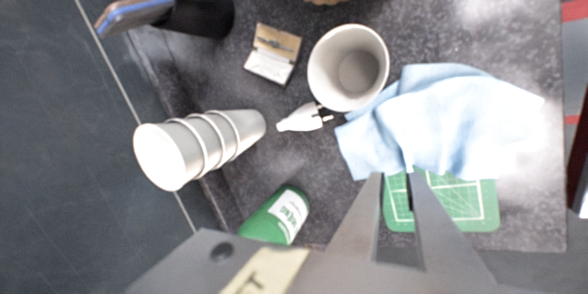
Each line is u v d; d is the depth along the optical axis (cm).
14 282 20.6
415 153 25.7
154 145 24.0
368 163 28.8
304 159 34.3
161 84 35.5
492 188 24.5
